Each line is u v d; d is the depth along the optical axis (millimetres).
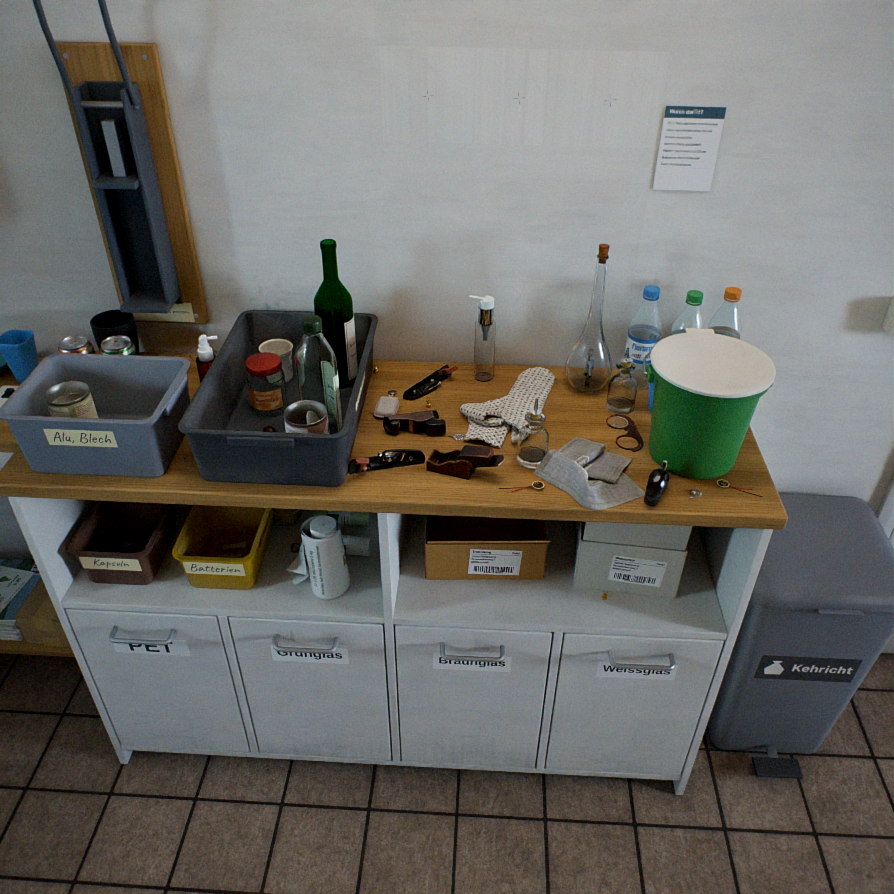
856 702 2118
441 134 1463
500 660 1588
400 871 1763
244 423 1547
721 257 1573
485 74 1397
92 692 1792
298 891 1727
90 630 1661
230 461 1375
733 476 1437
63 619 1645
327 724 1814
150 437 1361
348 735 1835
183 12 1364
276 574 1680
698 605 1620
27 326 1754
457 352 1734
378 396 1635
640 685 1669
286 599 1625
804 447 1833
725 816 1868
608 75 1387
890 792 1916
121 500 1410
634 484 1414
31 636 1961
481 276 1625
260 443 1327
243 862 1776
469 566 1649
